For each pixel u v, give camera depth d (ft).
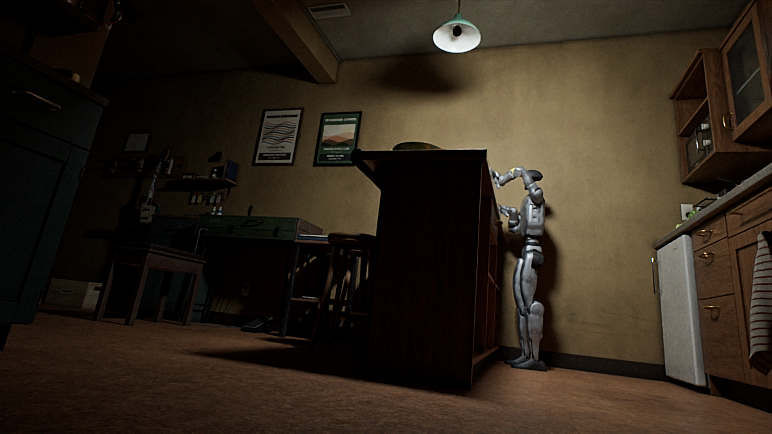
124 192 14.997
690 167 9.703
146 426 2.352
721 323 6.650
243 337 8.730
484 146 11.707
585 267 10.077
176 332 8.242
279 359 5.838
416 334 5.330
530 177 9.329
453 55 12.866
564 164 10.943
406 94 12.921
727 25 10.755
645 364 9.158
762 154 8.139
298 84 14.235
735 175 9.232
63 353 4.449
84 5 5.872
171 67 15.593
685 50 10.944
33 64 4.259
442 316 5.307
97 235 14.634
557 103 11.486
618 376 9.009
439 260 5.529
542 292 10.178
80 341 5.507
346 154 12.822
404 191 5.961
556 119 11.361
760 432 4.192
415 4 11.179
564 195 10.710
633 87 11.036
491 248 8.958
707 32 10.923
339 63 14.011
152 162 14.951
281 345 7.884
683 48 10.973
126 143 15.661
